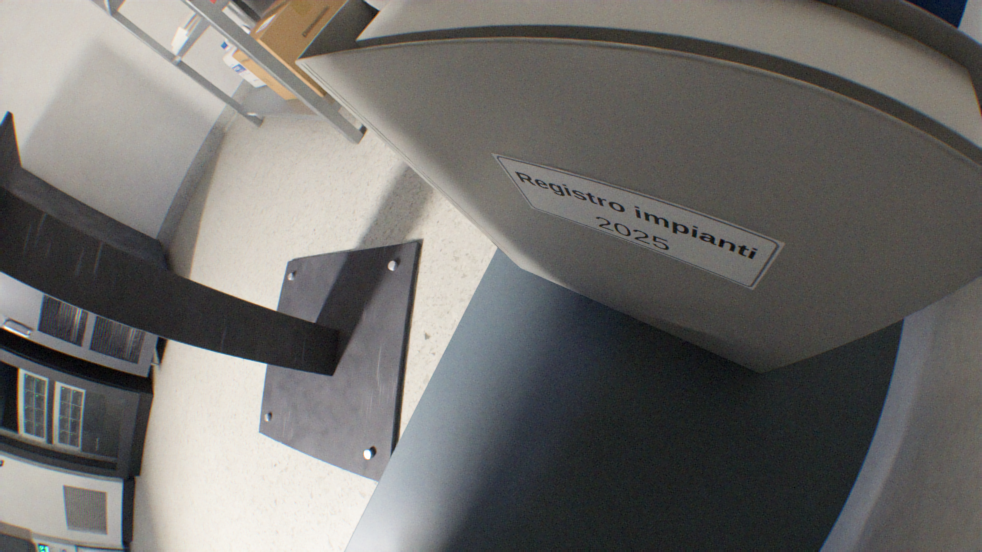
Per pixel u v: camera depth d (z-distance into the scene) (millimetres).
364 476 597
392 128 188
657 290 221
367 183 892
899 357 245
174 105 1455
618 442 312
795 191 73
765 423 259
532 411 358
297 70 818
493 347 401
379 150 922
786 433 246
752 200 88
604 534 283
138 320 361
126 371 1050
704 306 198
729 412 278
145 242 1417
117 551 974
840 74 53
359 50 120
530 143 131
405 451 399
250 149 1426
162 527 919
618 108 87
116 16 694
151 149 1427
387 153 901
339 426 659
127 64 1112
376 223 823
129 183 1369
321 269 839
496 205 232
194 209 1600
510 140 137
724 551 230
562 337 372
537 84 95
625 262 204
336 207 918
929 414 155
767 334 177
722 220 106
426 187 792
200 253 1330
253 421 801
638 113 85
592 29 88
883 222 57
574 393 347
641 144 96
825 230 76
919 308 66
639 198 125
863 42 51
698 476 269
